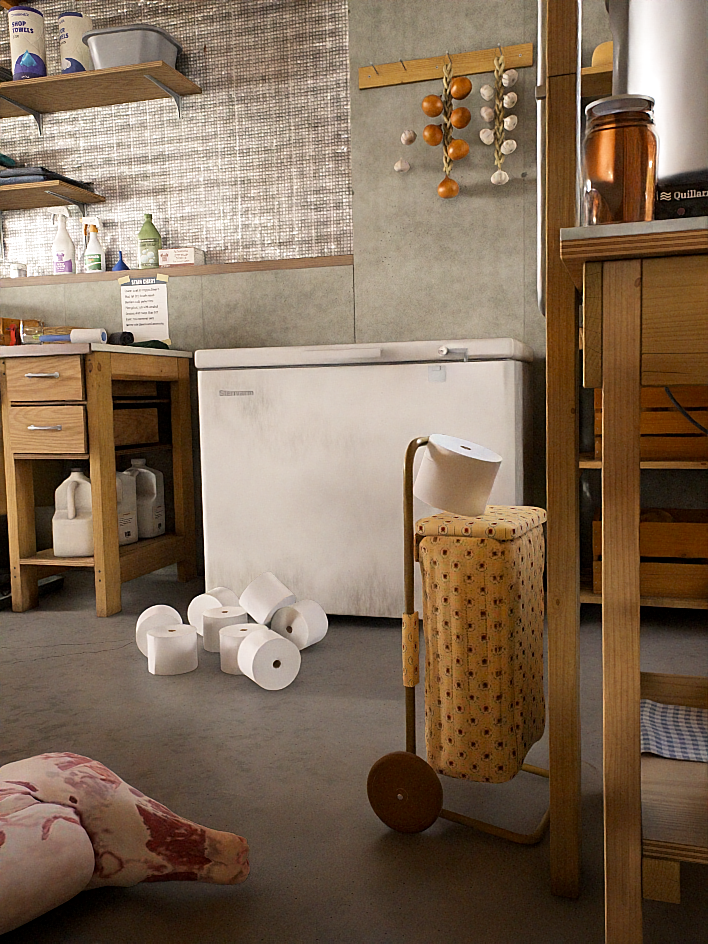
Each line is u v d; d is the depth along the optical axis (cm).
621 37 112.8
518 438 253.7
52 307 355.5
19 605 293.6
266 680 207.9
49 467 323.0
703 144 102.9
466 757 137.5
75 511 293.9
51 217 357.3
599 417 258.5
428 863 131.3
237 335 332.6
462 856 133.0
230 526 271.5
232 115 337.7
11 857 112.1
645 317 89.4
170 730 185.8
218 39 336.8
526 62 291.7
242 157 338.0
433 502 141.1
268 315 328.2
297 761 168.4
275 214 336.2
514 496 246.6
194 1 338.2
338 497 260.2
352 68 311.0
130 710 198.4
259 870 130.4
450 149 292.7
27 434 285.0
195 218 345.9
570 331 115.4
